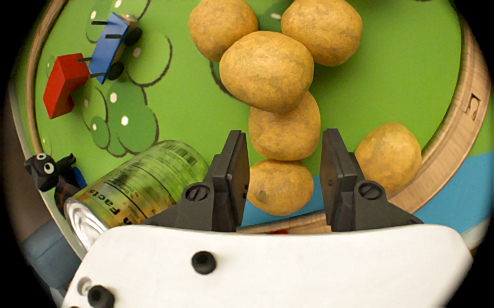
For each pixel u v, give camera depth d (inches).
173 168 6.52
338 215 3.20
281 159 5.57
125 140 8.75
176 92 7.30
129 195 4.86
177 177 6.41
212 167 3.98
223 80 4.56
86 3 6.96
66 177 10.08
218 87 6.85
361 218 2.38
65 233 15.08
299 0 4.30
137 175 5.53
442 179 5.38
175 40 6.65
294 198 5.39
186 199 3.00
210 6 4.64
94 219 4.11
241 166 4.05
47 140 11.56
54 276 13.45
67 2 7.21
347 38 4.11
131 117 8.23
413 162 4.48
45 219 34.47
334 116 6.21
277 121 5.20
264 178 5.64
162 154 6.80
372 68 5.40
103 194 4.47
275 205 5.43
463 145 4.68
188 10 6.17
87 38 7.59
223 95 6.90
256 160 7.37
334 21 3.99
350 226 2.96
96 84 8.26
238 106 6.90
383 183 5.01
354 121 6.08
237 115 7.01
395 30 4.76
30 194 32.38
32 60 9.03
